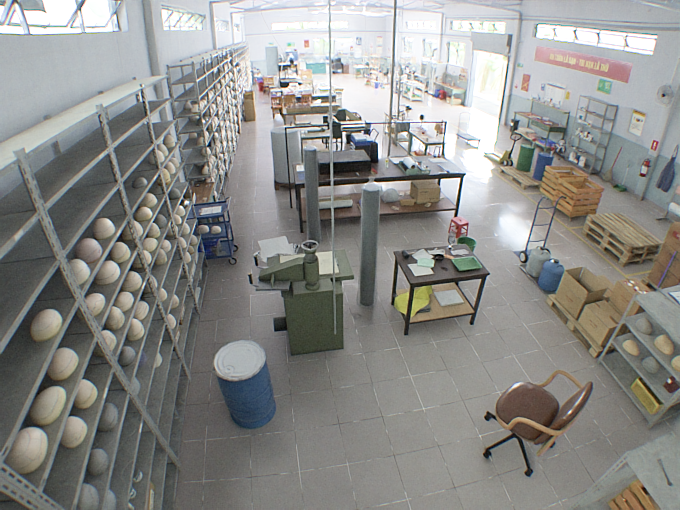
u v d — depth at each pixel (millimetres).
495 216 6925
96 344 2123
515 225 6633
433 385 3743
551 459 2949
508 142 11362
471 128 12704
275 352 4138
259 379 3043
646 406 3164
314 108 11168
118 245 2552
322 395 3658
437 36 17664
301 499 2765
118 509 1811
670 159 6866
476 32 13803
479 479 2865
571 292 4333
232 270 5465
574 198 6474
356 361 4033
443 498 2747
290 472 2968
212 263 5620
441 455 3083
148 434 2554
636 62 7233
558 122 10546
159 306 3127
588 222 6226
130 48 3871
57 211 2104
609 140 8654
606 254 5813
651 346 3099
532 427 2703
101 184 2456
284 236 6274
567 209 6927
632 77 7457
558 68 10013
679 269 4394
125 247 2600
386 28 25350
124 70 3728
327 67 26202
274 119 13679
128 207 2628
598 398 3452
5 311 1288
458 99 16387
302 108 11182
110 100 2474
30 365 1387
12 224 1377
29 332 1560
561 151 10650
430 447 3156
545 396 2945
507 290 5039
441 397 3614
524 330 4373
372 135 11583
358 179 5991
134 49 4005
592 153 9368
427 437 3244
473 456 3054
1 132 1761
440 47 17528
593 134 9195
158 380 3000
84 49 2753
